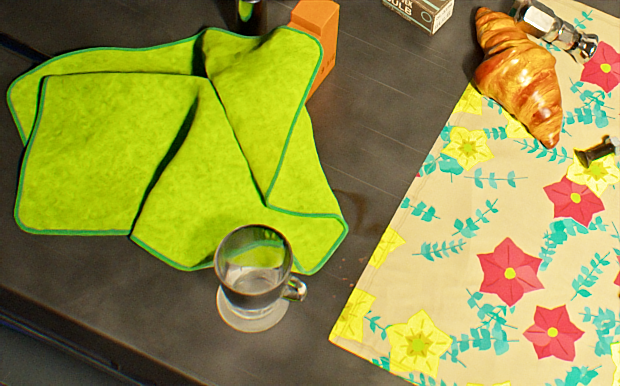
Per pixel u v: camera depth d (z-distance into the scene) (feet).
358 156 3.793
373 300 3.516
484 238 3.670
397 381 3.392
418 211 3.698
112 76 3.708
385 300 3.520
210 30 3.918
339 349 3.427
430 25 4.055
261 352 3.398
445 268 3.599
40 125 3.706
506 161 3.836
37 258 3.490
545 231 3.707
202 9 4.057
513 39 3.936
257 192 3.659
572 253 3.674
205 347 3.390
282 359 3.393
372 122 3.871
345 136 3.830
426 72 4.007
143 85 3.698
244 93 3.609
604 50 4.138
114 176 3.648
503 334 3.501
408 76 3.990
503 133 3.895
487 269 3.612
